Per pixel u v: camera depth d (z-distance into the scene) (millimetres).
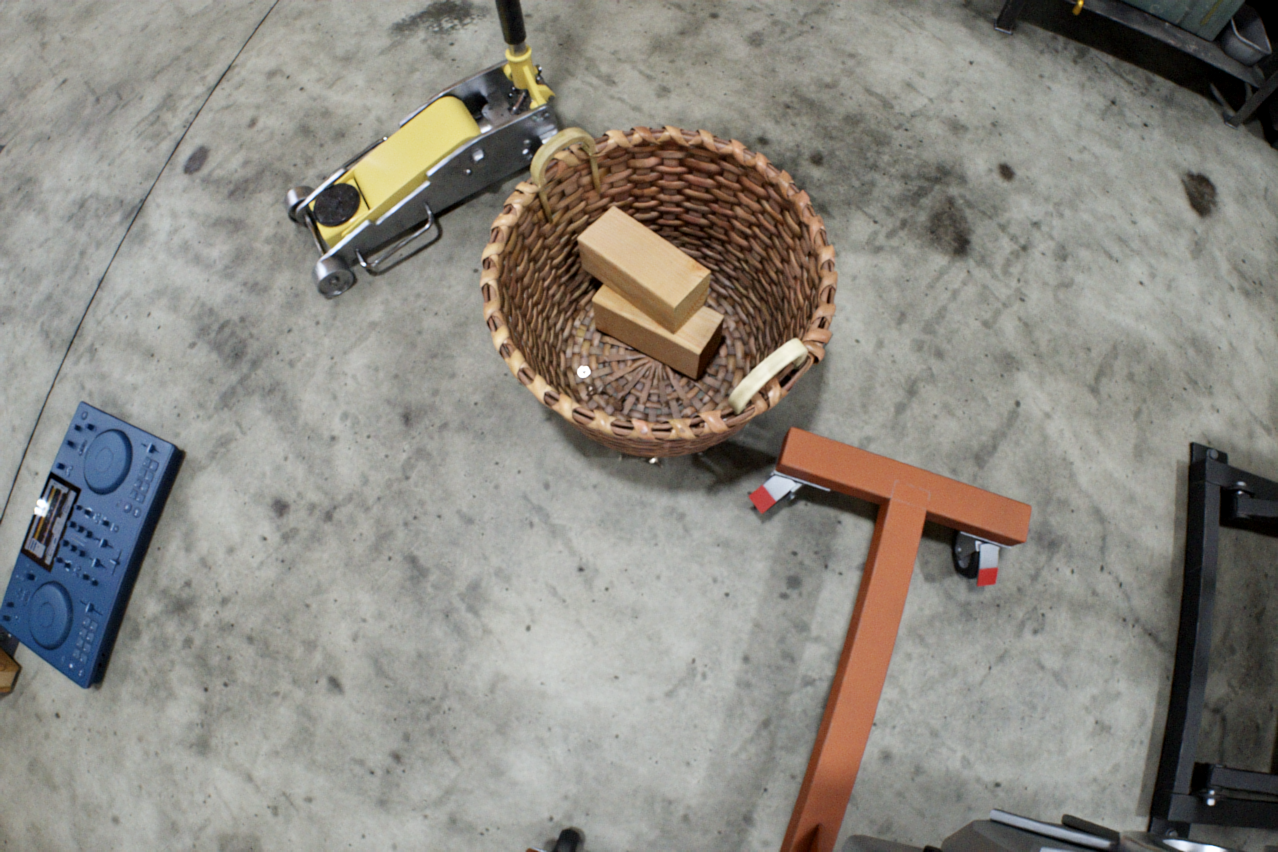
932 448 1147
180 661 1037
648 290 1025
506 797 987
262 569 1087
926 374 1186
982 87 1396
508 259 959
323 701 1025
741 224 1079
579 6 1460
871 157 1325
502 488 1130
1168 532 1097
